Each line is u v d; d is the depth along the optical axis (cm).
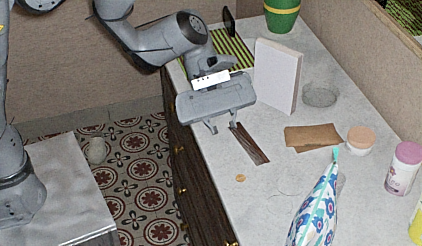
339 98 147.7
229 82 129.7
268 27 171.2
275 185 125.4
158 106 282.9
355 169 128.5
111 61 256.2
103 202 135.7
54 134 276.0
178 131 178.8
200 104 128.9
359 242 113.4
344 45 158.8
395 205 120.3
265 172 128.5
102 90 266.7
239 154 133.0
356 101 146.6
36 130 271.4
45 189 138.1
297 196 122.9
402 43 130.1
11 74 246.0
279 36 170.3
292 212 119.6
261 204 121.4
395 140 135.3
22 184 127.7
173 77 156.3
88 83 261.4
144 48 124.6
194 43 123.2
